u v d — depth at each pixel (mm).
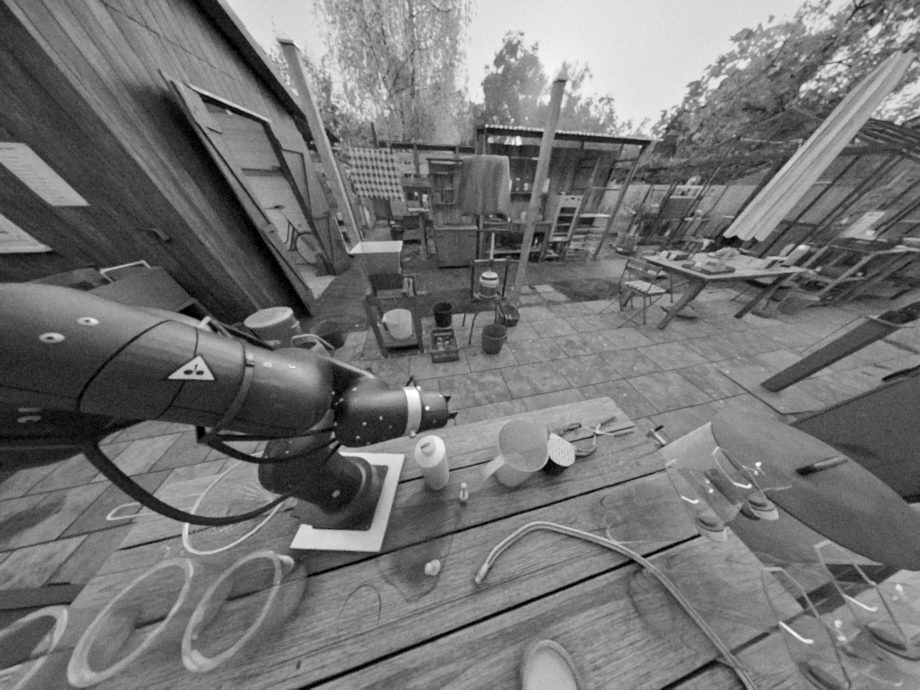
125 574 367
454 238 3872
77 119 1129
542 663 288
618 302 3215
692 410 1665
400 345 2043
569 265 4678
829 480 467
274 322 1762
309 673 297
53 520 1060
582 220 4807
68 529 1034
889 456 1145
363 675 296
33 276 1514
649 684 295
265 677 294
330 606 344
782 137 8931
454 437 578
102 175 1275
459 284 3664
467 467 530
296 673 297
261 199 3586
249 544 400
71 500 1126
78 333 116
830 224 3089
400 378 1876
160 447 1356
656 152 25296
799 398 1766
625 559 394
